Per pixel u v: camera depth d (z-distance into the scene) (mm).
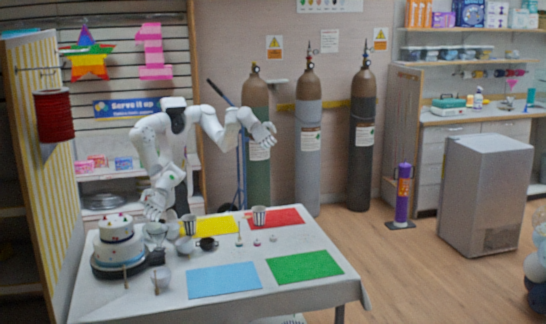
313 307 1885
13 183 1759
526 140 4226
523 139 4213
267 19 3878
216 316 1782
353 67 4210
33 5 3358
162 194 2073
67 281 1874
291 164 4334
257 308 1831
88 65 3420
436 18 4090
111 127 3782
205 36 3786
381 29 4168
